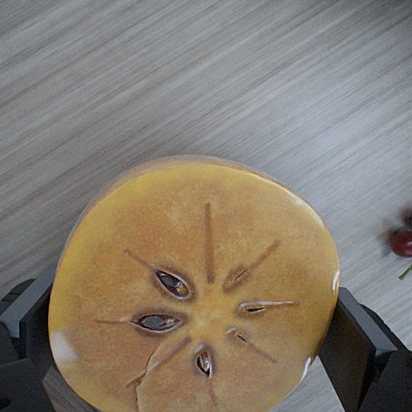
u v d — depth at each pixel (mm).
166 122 124
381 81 136
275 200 100
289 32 125
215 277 102
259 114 130
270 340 111
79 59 114
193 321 104
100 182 125
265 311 109
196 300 103
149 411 109
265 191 99
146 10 115
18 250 125
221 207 98
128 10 114
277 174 137
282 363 114
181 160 96
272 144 134
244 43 123
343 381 105
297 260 106
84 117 119
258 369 113
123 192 91
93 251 94
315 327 113
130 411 109
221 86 125
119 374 104
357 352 98
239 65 124
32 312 94
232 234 100
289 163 137
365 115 138
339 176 142
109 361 103
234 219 99
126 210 93
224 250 101
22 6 108
